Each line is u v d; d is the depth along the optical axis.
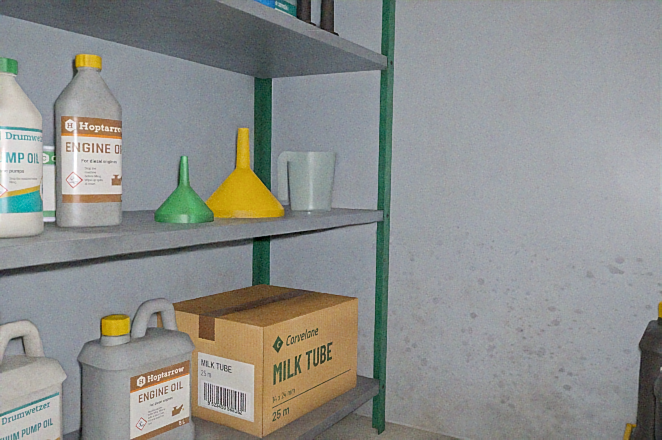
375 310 1.547
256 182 1.219
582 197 1.345
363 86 1.597
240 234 1.010
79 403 1.226
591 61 1.323
